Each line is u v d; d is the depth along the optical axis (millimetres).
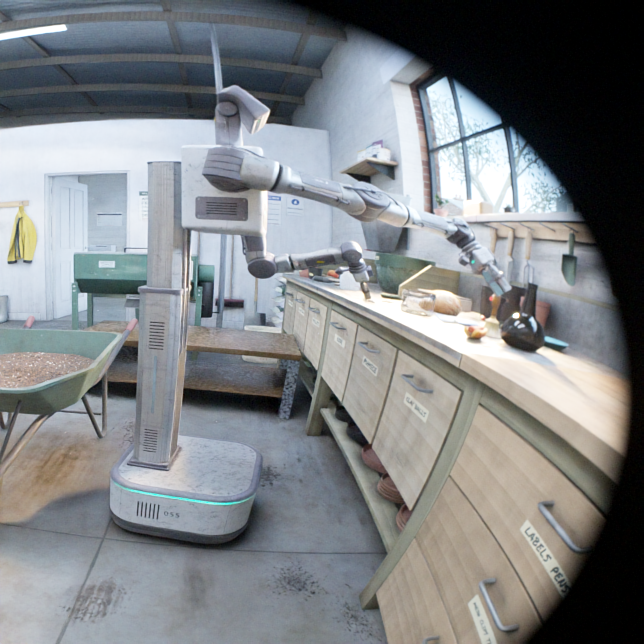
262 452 1983
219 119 935
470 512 629
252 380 2562
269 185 809
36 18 2510
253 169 785
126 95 5235
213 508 1233
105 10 2427
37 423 1586
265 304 4597
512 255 1209
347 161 3176
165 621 1024
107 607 1085
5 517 1511
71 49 3461
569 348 900
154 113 6060
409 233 2227
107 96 5346
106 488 1711
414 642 632
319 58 2837
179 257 1131
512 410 558
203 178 932
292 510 1516
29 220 4683
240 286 4574
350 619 946
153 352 1245
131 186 4320
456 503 691
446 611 581
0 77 4416
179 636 965
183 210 988
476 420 674
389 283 1931
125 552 1328
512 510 498
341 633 899
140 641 954
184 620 1024
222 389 2405
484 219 1327
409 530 870
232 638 942
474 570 548
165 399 1295
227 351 2290
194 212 980
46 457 1961
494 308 904
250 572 1203
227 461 1435
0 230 4836
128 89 4580
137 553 1322
